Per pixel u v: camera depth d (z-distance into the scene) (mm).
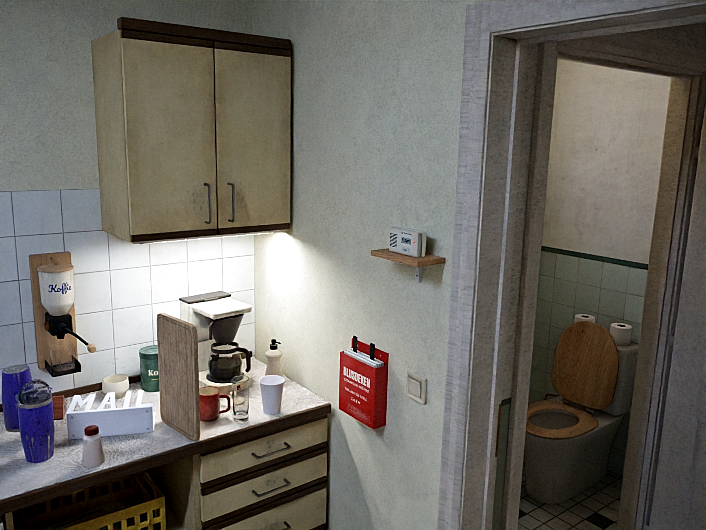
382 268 1954
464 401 1716
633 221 3278
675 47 2116
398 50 1794
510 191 1646
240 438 2012
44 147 2055
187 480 2021
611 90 3299
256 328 2670
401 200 1851
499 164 1618
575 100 3471
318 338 2290
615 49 1900
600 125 3368
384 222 1924
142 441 1923
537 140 1733
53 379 2200
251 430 2033
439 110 1691
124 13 2136
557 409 3355
